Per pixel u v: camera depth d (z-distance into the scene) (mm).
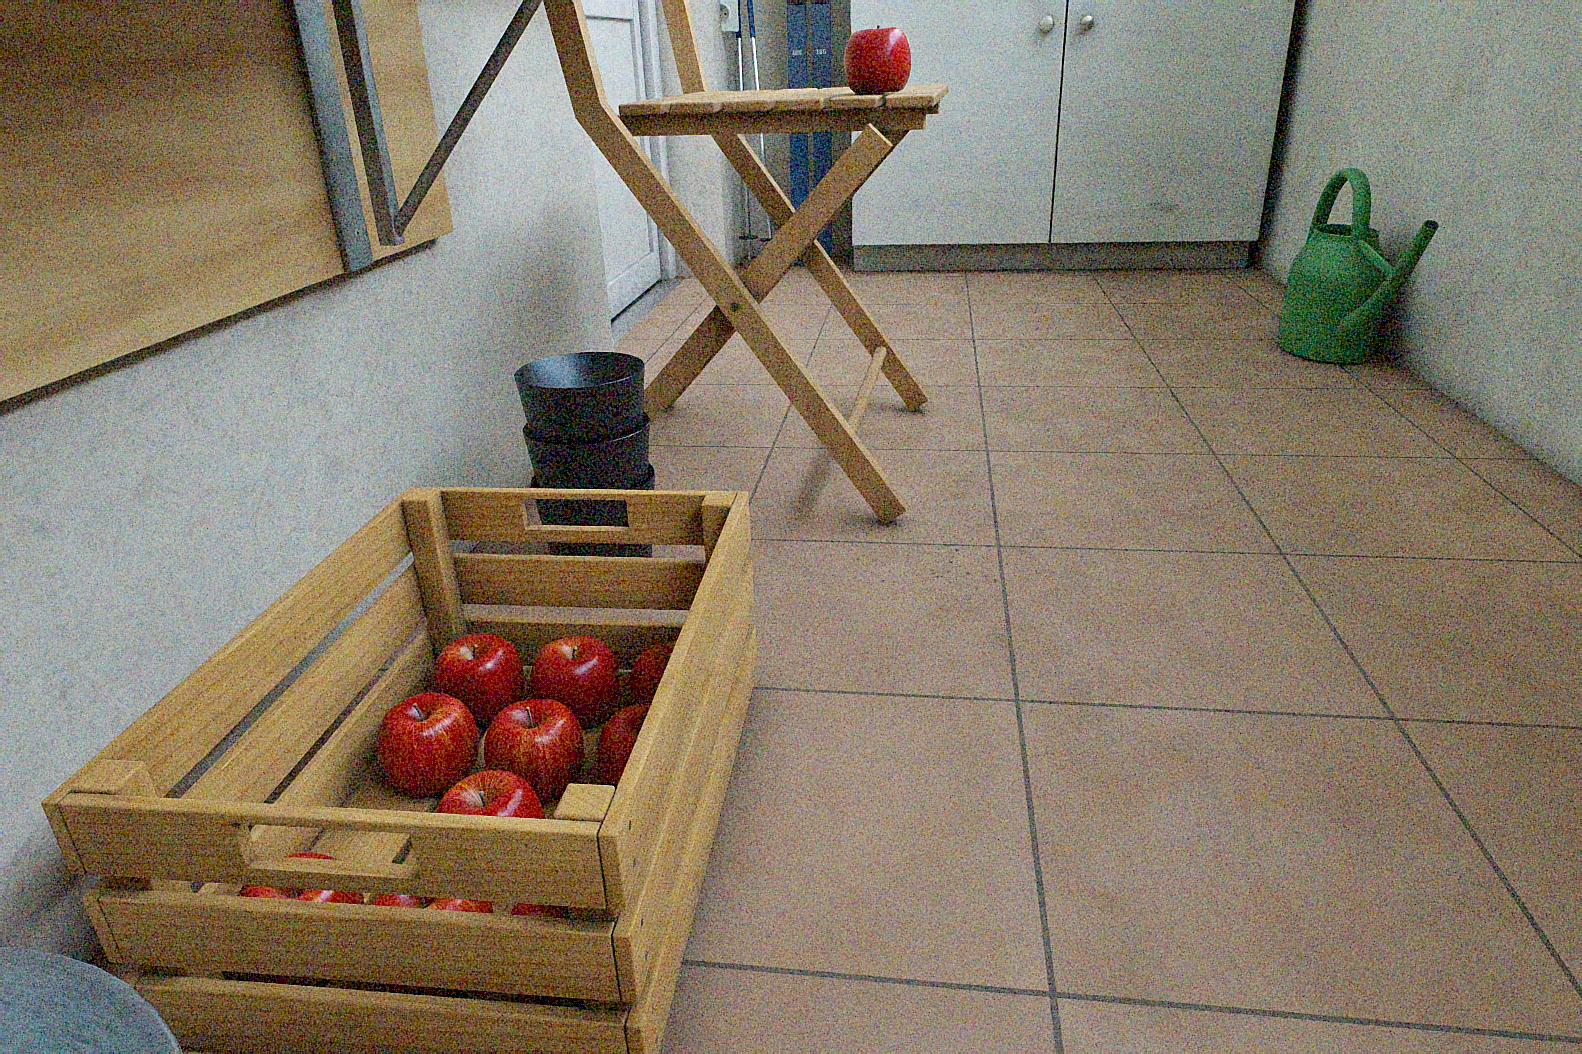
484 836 471
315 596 709
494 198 1210
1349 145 1938
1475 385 1468
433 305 1069
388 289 980
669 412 1605
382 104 923
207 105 702
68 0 588
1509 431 1379
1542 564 1053
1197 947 625
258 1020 547
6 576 580
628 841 482
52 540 610
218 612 755
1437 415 1471
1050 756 797
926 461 1376
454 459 1125
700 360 1177
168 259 670
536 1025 522
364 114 824
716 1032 582
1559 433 1270
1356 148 1905
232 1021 550
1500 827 709
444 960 509
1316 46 2120
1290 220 2248
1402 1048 558
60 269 587
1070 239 2422
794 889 679
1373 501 1209
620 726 729
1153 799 748
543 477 1025
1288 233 2258
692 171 2493
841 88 1319
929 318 2106
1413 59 1686
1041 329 1993
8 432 579
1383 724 819
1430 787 749
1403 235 1705
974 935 639
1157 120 2289
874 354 1496
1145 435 1438
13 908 590
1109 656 924
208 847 495
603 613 1028
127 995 326
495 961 505
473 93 808
